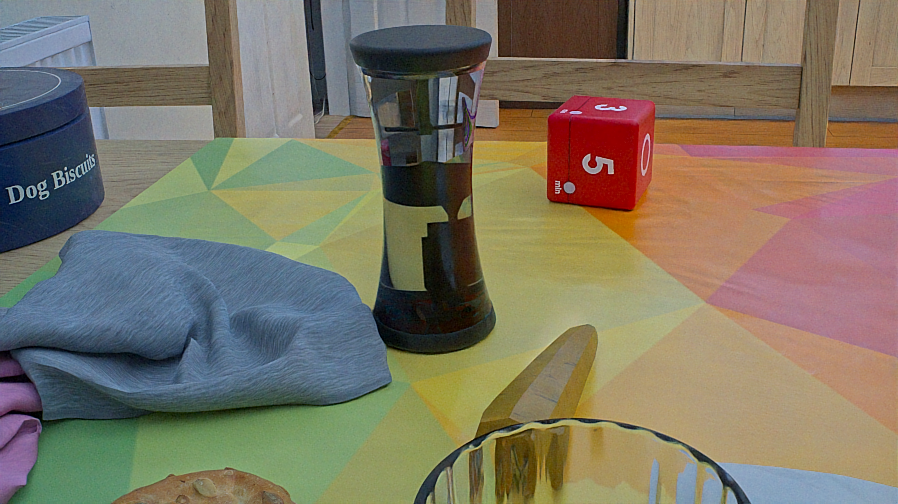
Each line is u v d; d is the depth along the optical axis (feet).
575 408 1.179
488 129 11.506
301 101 9.936
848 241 1.768
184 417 1.283
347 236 1.879
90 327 1.317
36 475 1.166
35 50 4.519
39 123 1.864
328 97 12.347
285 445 1.214
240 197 2.121
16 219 1.865
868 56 10.844
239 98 3.509
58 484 1.148
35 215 1.894
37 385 1.244
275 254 1.690
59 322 1.307
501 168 2.249
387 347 1.449
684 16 11.053
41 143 1.873
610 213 1.947
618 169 1.919
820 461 1.138
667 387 1.312
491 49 11.112
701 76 3.219
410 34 1.340
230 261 1.714
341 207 2.037
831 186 2.057
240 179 2.242
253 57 8.569
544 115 12.031
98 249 1.646
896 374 1.318
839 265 1.669
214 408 1.257
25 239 1.889
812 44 3.085
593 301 1.571
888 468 1.118
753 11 10.869
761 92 3.185
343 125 11.888
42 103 1.865
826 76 3.100
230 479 1.005
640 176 1.961
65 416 1.274
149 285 1.438
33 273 1.761
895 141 10.540
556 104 12.288
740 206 1.960
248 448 1.210
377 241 1.849
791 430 1.202
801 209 1.932
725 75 3.199
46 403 1.248
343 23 11.852
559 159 1.963
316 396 1.285
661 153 2.318
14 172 1.837
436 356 1.418
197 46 7.324
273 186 2.185
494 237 1.848
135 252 1.572
